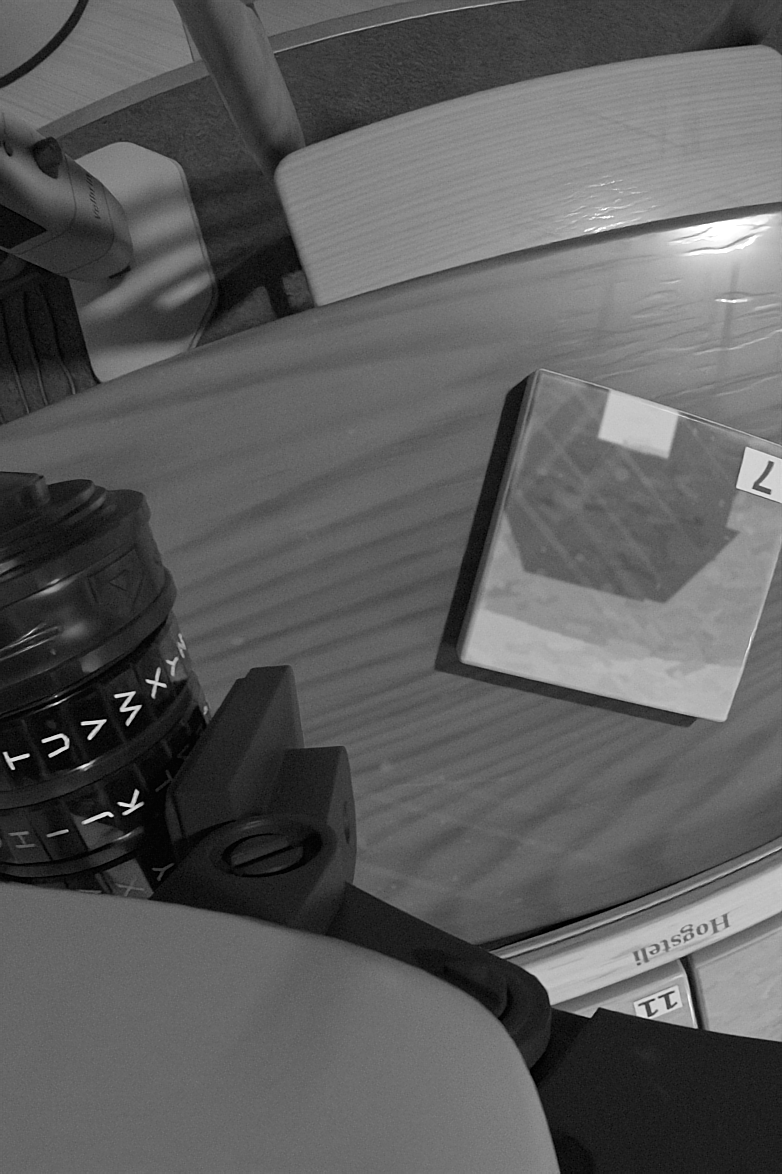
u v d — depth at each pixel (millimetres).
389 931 58
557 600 158
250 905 54
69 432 166
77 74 821
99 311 841
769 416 161
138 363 856
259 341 162
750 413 161
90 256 684
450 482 166
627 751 175
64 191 573
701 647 159
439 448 165
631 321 159
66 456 167
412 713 174
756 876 168
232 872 62
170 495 168
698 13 781
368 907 61
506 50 808
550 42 804
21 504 83
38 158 512
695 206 429
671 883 181
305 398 163
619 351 160
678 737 174
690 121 418
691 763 175
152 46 814
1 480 83
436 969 52
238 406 164
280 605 171
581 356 160
